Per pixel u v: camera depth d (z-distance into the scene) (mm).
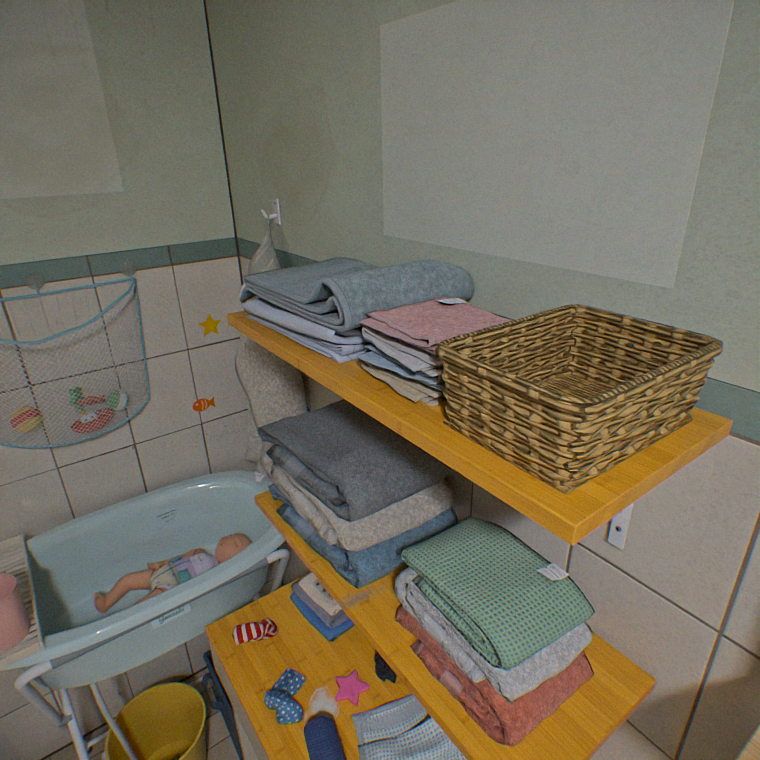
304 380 1397
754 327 504
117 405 1421
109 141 1262
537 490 435
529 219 680
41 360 1328
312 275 863
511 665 590
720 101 478
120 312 1402
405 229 890
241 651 1083
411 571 751
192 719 1695
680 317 558
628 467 463
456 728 648
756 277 491
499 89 666
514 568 696
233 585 1340
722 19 461
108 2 1177
